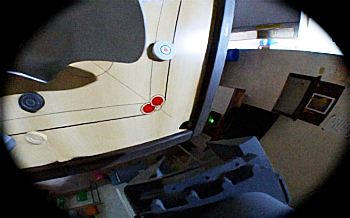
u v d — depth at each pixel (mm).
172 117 225
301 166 585
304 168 552
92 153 142
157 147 224
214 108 1102
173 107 210
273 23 363
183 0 83
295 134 690
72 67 74
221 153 97
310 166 504
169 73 159
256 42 1592
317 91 479
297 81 553
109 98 123
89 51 64
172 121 233
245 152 61
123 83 124
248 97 975
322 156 430
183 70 173
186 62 166
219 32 147
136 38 56
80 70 82
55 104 79
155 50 116
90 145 134
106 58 79
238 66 1062
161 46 116
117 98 130
